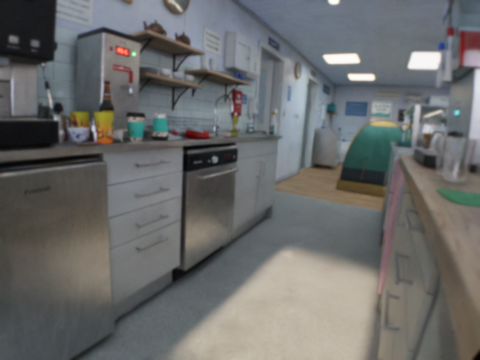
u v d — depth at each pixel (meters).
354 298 1.571
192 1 2.233
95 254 1.046
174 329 1.269
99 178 1.027
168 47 1.918
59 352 0.925
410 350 0.496
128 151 1.179
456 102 1.008
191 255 1.653
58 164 0.917
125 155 1.168
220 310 1.434
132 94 1.395
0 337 0.727
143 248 1.280
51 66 1.347
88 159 1.044
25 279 0.810
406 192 0.939
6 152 0.732
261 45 3.442
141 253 1.320
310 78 5.622
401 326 0.633
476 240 0.278
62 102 1.423
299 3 2.769
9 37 0.745
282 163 4.772
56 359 0.913
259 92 4.604
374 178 4.220
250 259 2.012
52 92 1.374
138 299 1.422
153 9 1.890
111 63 1.351
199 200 1.653
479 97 0.791
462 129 0.893
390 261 1.325
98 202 1.035
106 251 1.091
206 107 2.599
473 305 0.164
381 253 1.971
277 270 1.876
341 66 5.610
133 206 1.242
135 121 1.207
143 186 1.280
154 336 1.211
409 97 7.063
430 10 2.486
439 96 6.105
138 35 1.642
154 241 1.391
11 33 0.748
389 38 3.540
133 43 1.449
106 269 1.099
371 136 4.433
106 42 1.307
